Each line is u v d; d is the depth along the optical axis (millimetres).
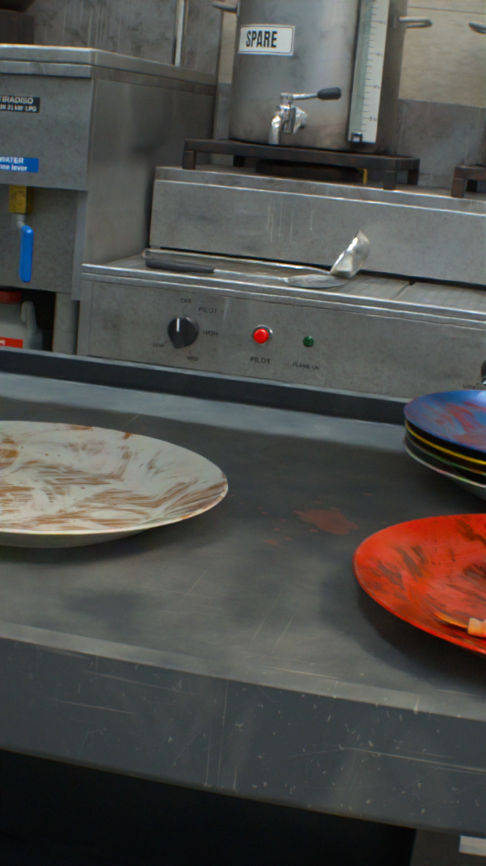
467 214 2220
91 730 430
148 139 2307
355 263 2152
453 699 411
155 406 864
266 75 2302
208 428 817
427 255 2253
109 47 2721
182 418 837
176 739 424
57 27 2739
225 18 2692
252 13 2310
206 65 2679
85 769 903
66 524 586
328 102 2282
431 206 2235
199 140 2310
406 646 497
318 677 462
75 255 2081
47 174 2042
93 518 599
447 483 738
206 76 2612
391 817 413
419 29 2599
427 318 1928
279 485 704
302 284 2055
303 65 2268
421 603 521
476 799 405
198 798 887
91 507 615
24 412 815
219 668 420
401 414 870
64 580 534
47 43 2752
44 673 429
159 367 906
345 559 592
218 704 417
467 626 497
